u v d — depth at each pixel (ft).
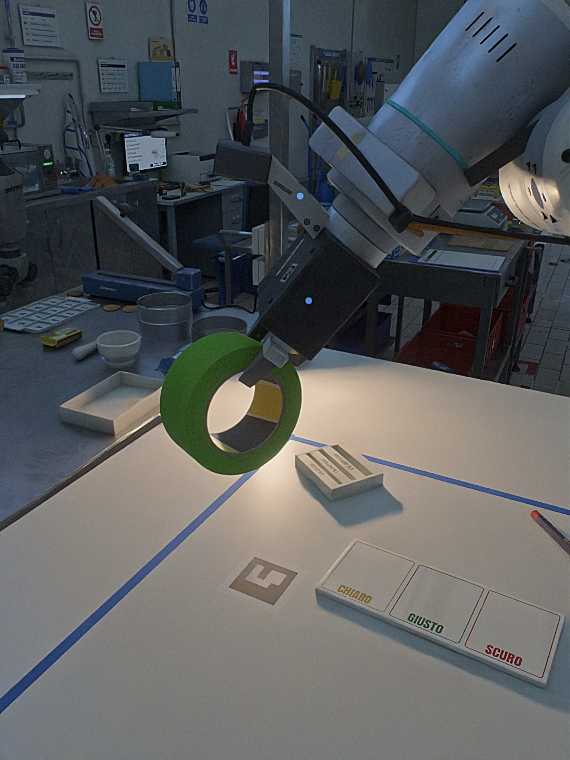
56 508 3.409
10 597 2.818
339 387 4.783
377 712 2.319
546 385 11.567
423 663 2.517
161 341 5.773
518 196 1.541
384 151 1.487
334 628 2.677
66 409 4.349
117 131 14.429
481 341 7.727
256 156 1.584
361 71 27.169
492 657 2.510
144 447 3.983
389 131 1.545
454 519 3.351
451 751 2.183
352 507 3.440
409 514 3.388
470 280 7.514
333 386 4.798
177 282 6.408
